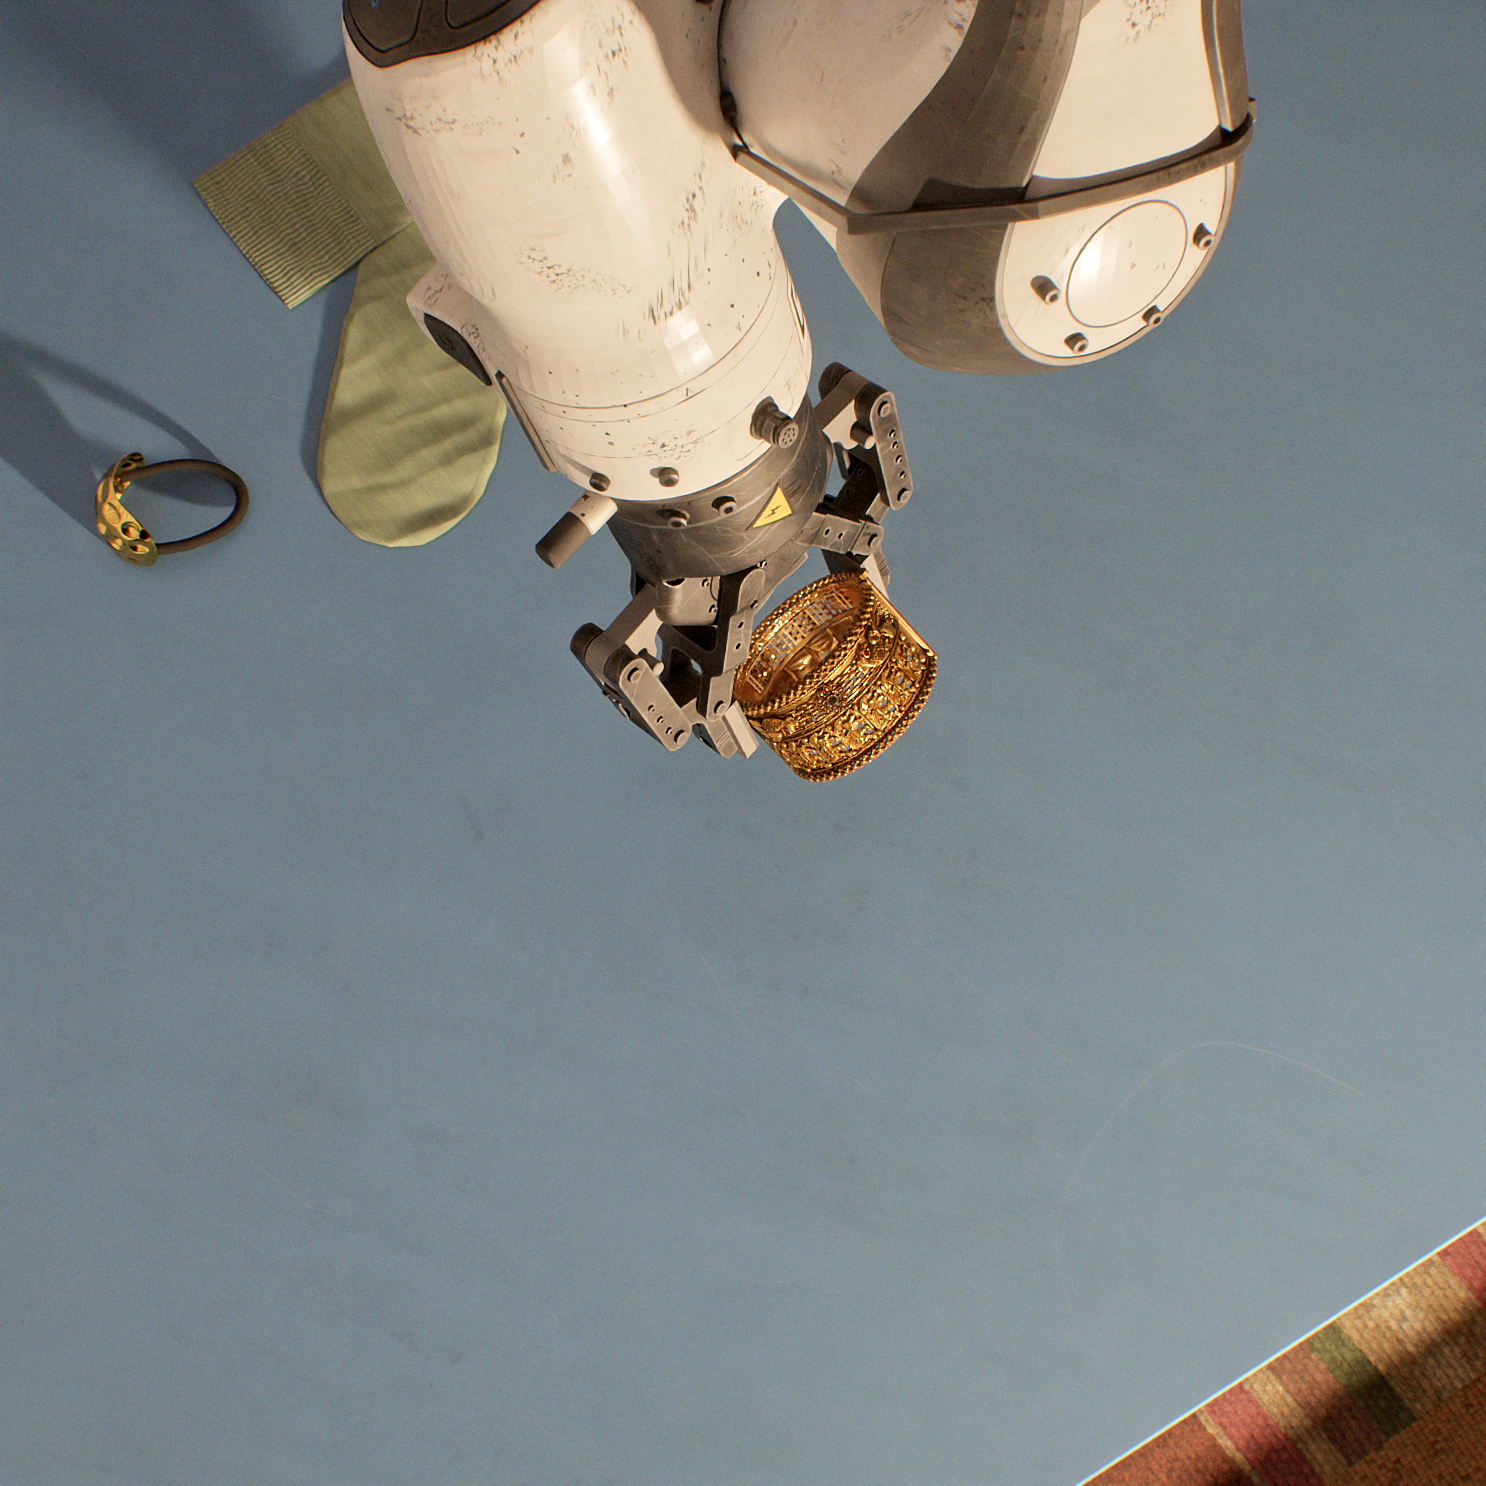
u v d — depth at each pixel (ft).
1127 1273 2.589
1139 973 2.677
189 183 2.932
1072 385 2.867
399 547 2.807
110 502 2.703
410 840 2.713
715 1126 2.629
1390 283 2.905
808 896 2.698
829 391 2.327
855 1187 2.612
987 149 1.497
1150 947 2.685
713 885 2.701
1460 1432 5.017
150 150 2.944
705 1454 2.536
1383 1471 4.995
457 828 2.717
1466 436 2.852
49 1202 2.603
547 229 1.680
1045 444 2.846
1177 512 2.824
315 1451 2.535
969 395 2.862
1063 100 1.483
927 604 2.792
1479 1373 5.047
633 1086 2.640
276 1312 2.573
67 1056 2.645
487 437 2.836
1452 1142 2.628
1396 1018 2.665
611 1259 2.590
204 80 2.970
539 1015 2.660
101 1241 2.592
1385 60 2.986
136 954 2.676
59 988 2.666
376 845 2.711
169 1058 2.645
